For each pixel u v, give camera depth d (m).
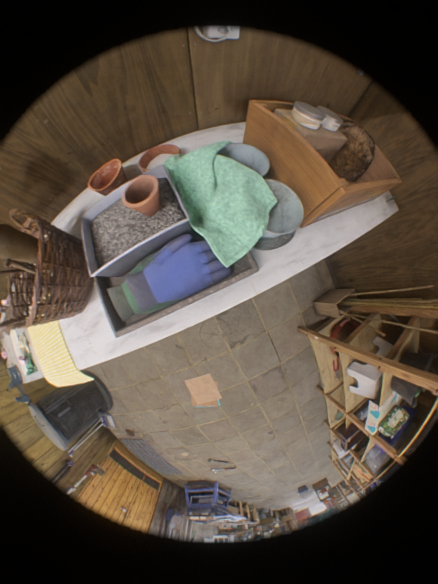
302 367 1.273
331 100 0.217
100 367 1.268
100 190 0.300
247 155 0.323
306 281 1.317
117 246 0.276
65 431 0.444
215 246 0.286
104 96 0.109
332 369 1.082
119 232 0.278
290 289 1.314
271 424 1.233
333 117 0.162
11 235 0.097
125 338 0.357
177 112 0.284
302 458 1.165
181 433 1.226
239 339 1.291
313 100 0.253
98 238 0.279
